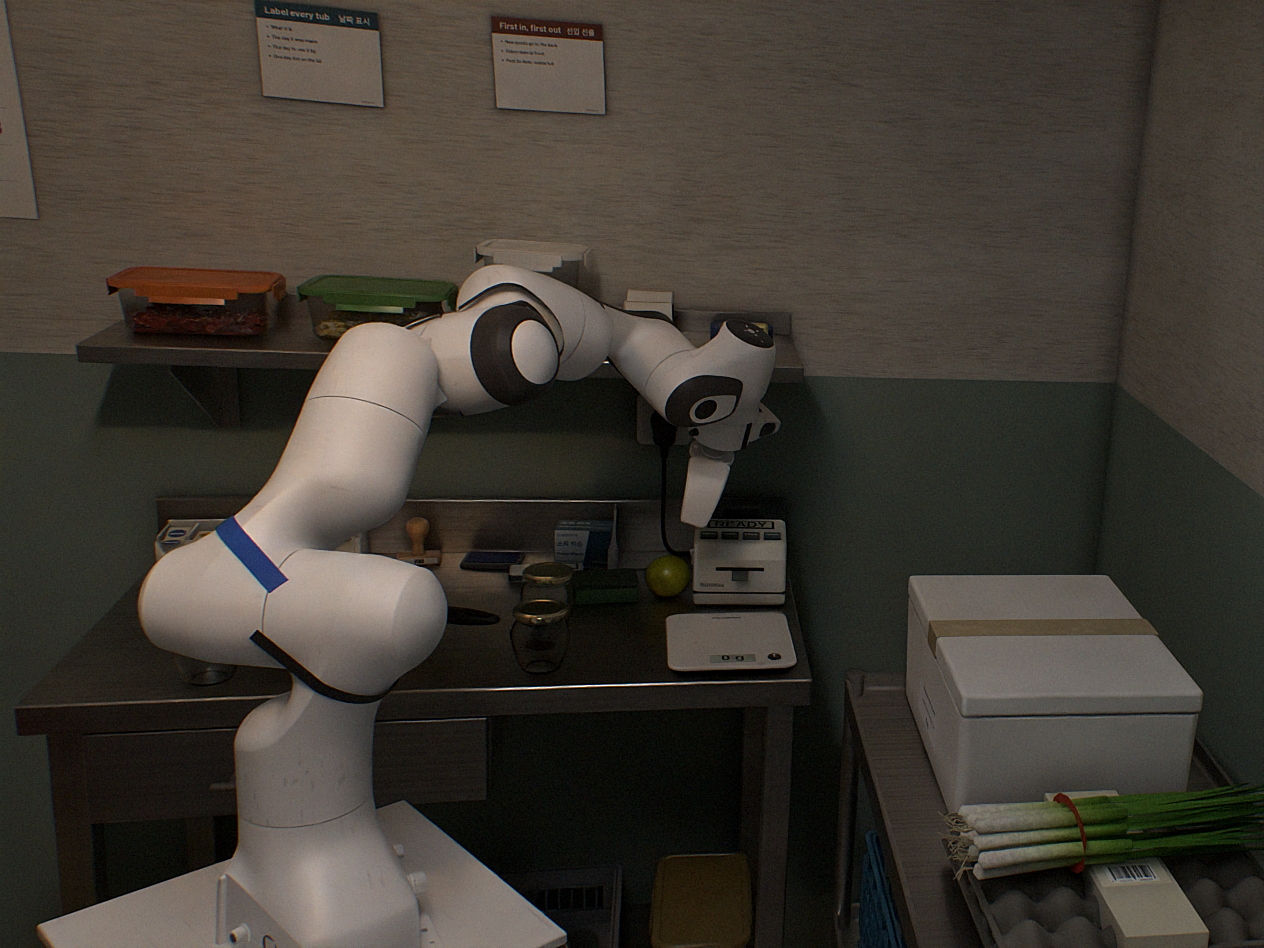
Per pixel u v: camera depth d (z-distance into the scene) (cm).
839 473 240.7
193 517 221.9
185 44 205.3
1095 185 233.9
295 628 129.2
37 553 222.0
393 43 209.5
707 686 191.0
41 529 221.1
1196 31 210.9
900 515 245.0
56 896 238.4
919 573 248.9
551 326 161.6
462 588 216.8
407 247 217.8
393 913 136.4
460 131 214.4
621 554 234.4
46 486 219.4
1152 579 225.7
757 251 227.1
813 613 247.5
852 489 242.0
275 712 134.5
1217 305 200.9
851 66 221.4
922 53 222.7
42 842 235.4
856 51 220.9
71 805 182.7
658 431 225.5
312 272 216.6
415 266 218.8
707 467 199.5
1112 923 134.6
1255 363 188.1
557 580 200.3
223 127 209.0
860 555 245.8
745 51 218.0
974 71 225.0
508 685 186.6
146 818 183.3
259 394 220.5
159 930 143.4
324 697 131.3
